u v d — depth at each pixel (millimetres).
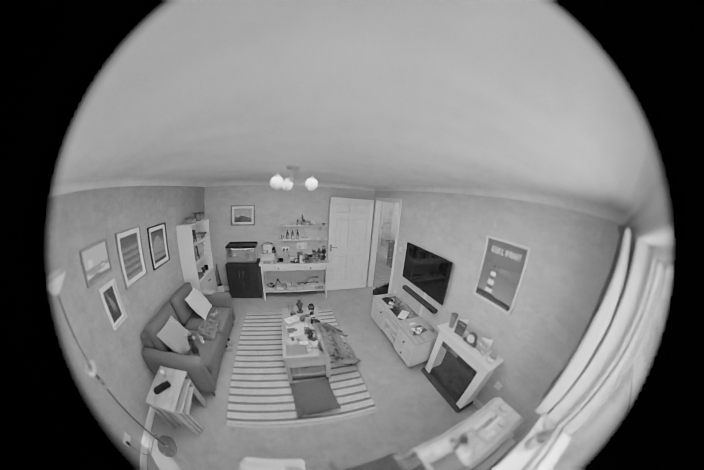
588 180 384
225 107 373
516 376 1118
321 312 3336
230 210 3201
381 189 3795
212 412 1068
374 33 165
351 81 323
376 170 1674
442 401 1604
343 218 3882
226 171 1707
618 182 202
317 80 316
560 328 840
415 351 2021
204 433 785
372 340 2718
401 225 3166
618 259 329
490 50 134
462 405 1418
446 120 457
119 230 801
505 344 1331
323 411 1438
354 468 677
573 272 802
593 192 455
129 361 629
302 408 1392
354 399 1678
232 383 1536
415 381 1945
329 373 1929
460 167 1030
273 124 579
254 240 3524
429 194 2463
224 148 814
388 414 1494
